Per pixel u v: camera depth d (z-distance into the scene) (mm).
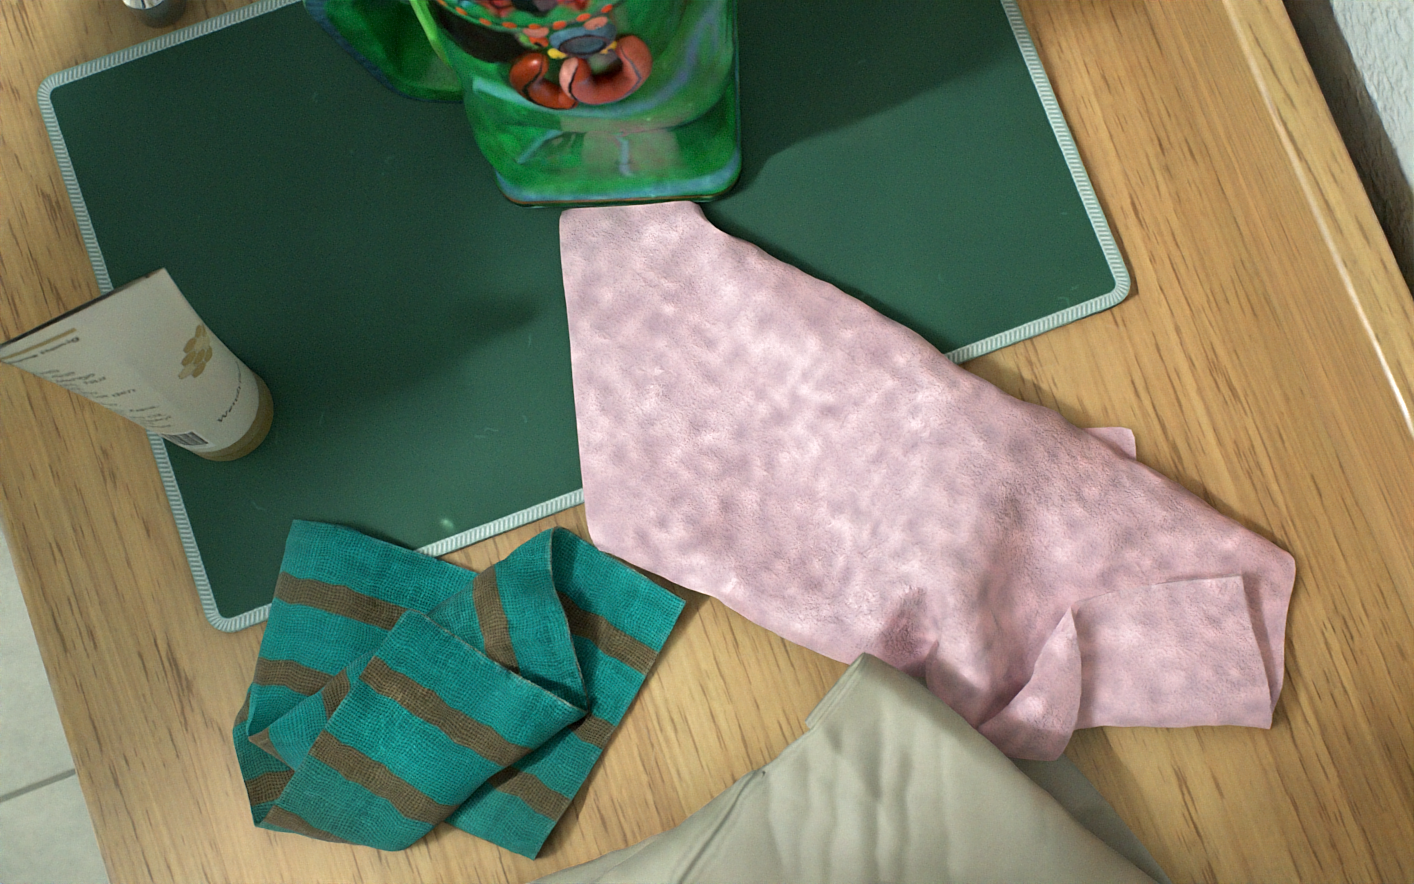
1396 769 618
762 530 631
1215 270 646
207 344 569
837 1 663
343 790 615
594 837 626
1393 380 568
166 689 639
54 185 668
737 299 637
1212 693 611
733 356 640
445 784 613
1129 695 613
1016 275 645
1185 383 641
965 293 645
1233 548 623
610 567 637
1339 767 619
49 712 1497
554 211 656
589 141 610
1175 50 646
